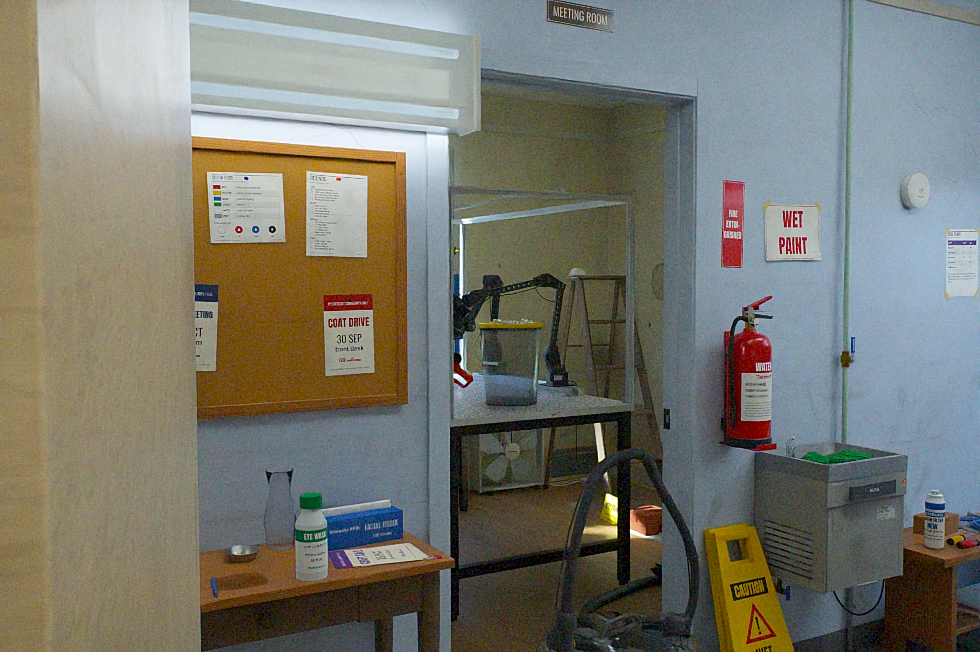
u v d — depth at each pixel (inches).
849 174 132.71
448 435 103.39
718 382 123.71
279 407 92.78
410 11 99.08
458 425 150.79
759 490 126.90
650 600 162.19
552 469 261.18
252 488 92.62
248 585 80.18
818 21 130.37
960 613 139.39
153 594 18.37
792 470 121.66
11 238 8.13
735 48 122.73
